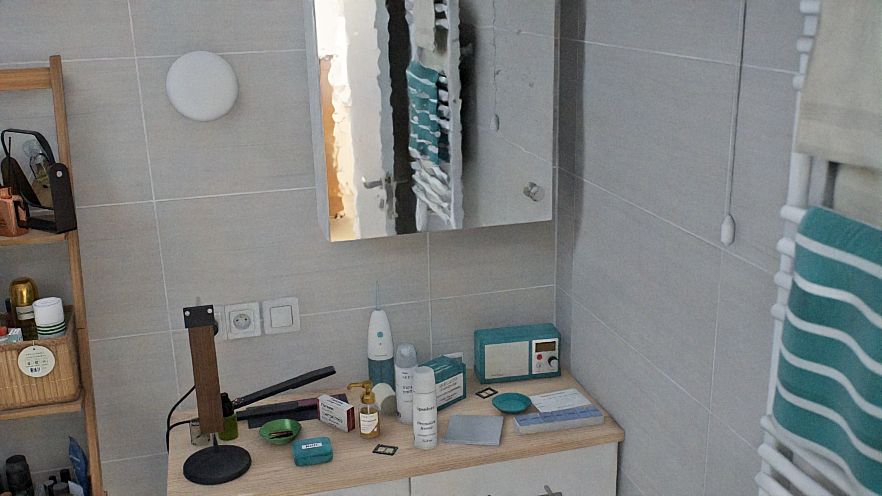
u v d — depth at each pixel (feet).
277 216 6.372
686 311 5.166
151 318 6.342
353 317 6.758
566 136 6.619
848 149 3.206
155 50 5.831
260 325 6.546
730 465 4.875
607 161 5.982
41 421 6.346
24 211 5.470
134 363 6.405
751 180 4.410
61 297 6.131
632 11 5.423
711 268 4.854
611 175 5.945
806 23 3.463
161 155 6.035
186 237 6.241
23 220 5.466
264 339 6.617
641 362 5.801
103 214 6.045
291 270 6.517
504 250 6.935
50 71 5.569
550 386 6.794
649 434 5.797
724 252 4.712
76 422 6.417
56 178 5.392
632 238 5.741
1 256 5.947
